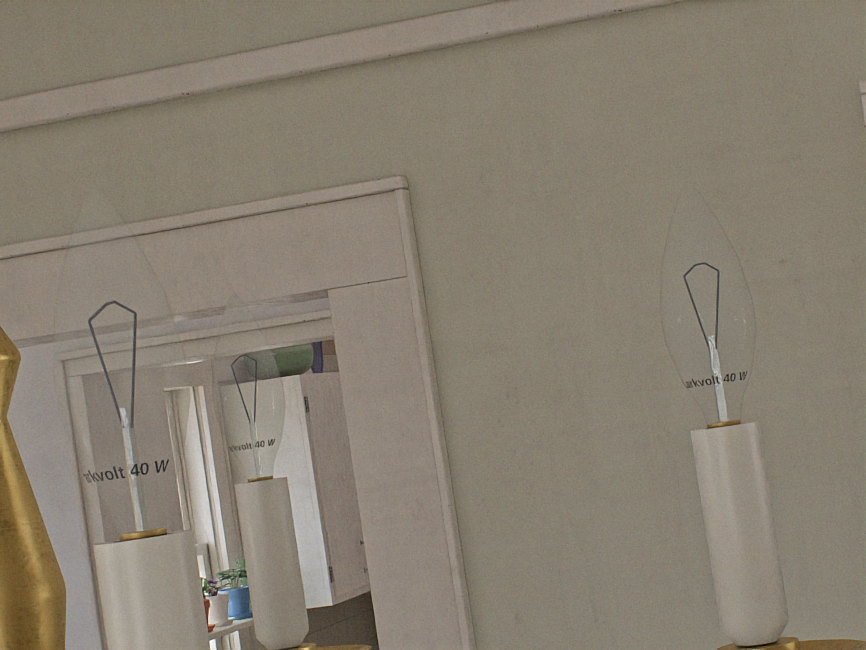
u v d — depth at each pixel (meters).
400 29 3.024
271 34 3.101
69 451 4.798
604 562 2.975
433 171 3.038
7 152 3.210
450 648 3.012
